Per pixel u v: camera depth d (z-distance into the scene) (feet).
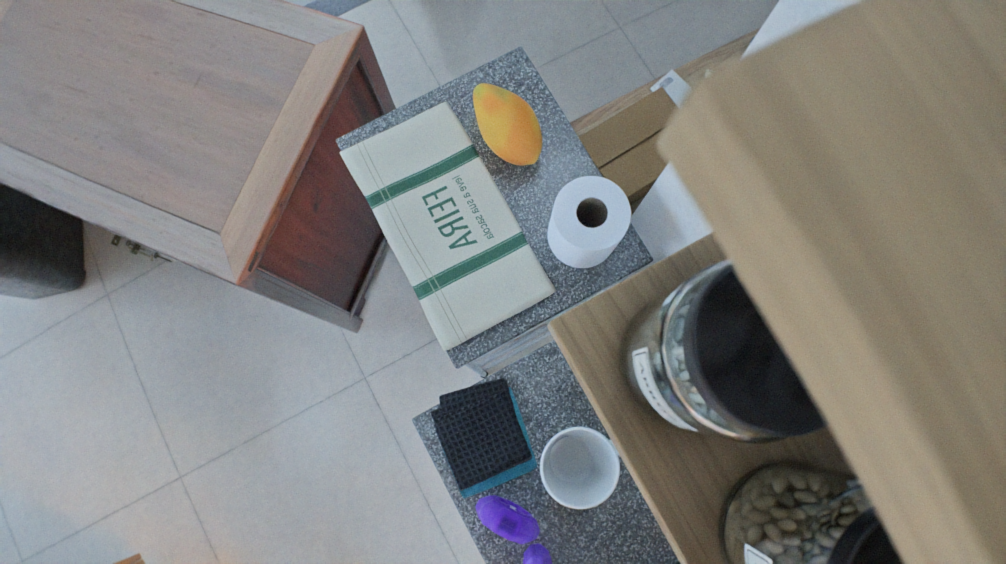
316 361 5.490
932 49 0.280
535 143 2.662
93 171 3.184
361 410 5.398
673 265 1.264
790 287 0.288
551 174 2.836
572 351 1.232
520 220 2.795
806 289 0.275
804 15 1.223
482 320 2.667
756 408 0.763
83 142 3.221
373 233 4.994
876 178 0.267
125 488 5.285
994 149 0.269
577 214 2.646
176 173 3.169
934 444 0.243
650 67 6.009
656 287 1.255
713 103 0.276
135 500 5.263
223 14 3.359
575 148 2.859
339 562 5.144
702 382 0.776
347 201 4.174
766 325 0.783
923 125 0.272
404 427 5.363
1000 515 0.236
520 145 2.638
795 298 0.289
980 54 0.280
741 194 0.288
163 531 5.207
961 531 0.240
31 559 5.153
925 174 0.267
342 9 6.190
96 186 3.166
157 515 5.235
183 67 3.296
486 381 2.517
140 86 3.280
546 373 2.520
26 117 3.265
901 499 0.278
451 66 6.045
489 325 2.662
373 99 3.942
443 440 2.418
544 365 2.526
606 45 6.064
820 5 1.165
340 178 3.907
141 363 5.510
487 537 2.397
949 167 0.268
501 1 6.184
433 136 2.841
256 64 3.288
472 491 2.396
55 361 5.525
